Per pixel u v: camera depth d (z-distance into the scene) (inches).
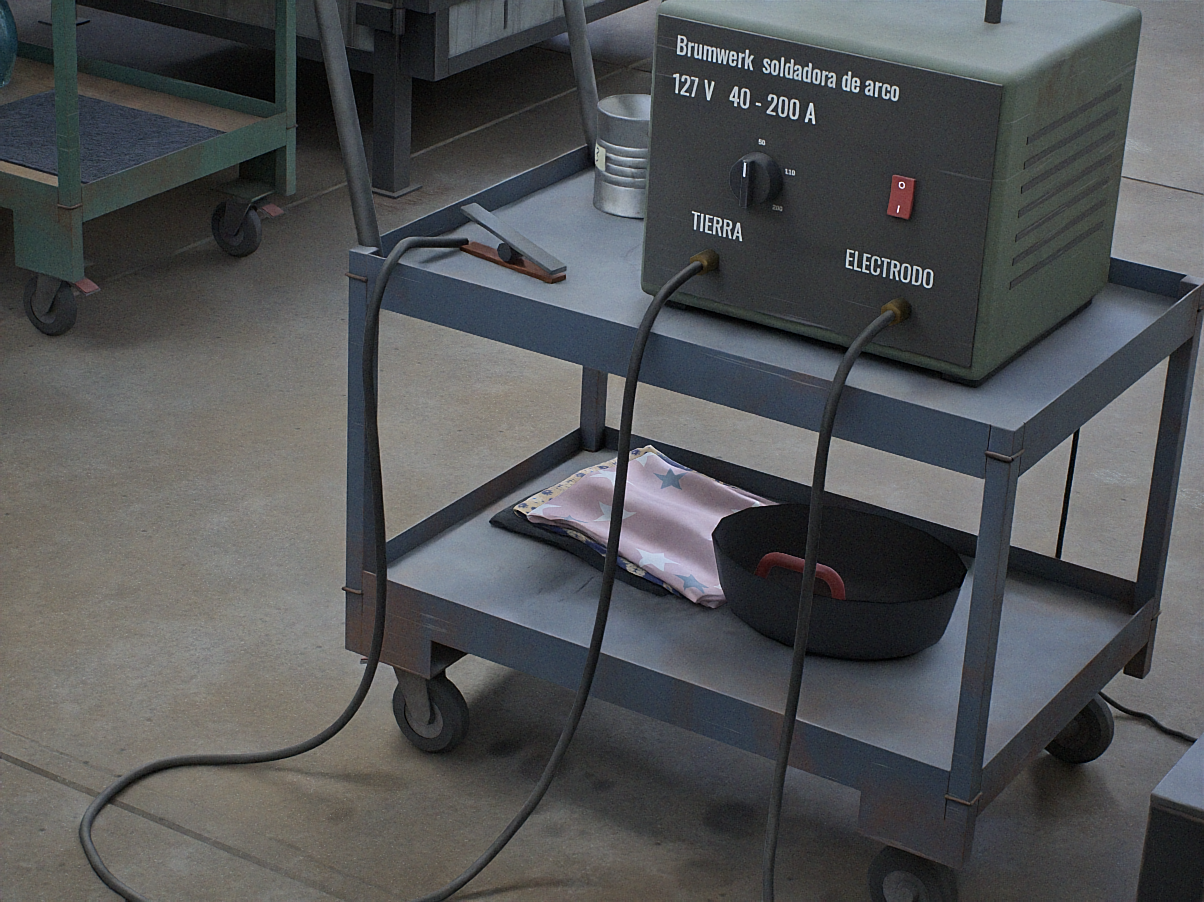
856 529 122.36
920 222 104.24
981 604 103.05
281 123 175.68
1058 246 109.05
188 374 162.29
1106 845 118.91
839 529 122.67
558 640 115.01
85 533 142.12
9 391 158.67
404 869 114.49
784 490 131.16
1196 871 58.31
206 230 185.49
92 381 160.62
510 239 115.85
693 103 107.97
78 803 118.00
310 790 119.90
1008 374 107.95
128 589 136.57
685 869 115.53
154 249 181.60
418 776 121.42
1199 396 166.78
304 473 150.24
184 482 148.42
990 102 100.98
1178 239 193.54
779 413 105.12
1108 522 149.44
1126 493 153.09
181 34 229.59
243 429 155.30
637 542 123.84
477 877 114.20
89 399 158.16
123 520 143.75
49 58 186.79
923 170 103.43
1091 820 120.75
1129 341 108.68
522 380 163.92
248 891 112.42
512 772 122.13
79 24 230.57
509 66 225.53
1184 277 115.91
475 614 117.06
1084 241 111.57
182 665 129.68
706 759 124.00
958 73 101.51
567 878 114.46
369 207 114.06
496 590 121.26
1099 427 161.58
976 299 104.04
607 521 125.51
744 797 121.12
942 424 101.34
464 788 120.68
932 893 110.30
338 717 125.88
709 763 123.69
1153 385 168.06
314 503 146.78
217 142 170.45
